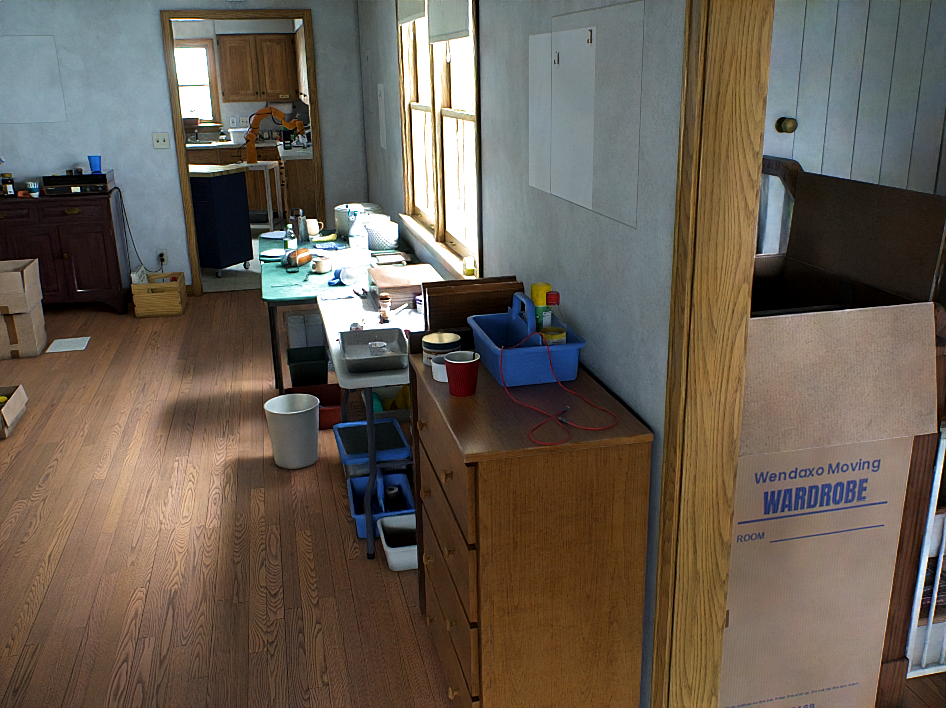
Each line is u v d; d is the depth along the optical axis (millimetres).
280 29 10281
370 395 3022
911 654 2421
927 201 1991
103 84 6495
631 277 2033
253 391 4930
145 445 4240
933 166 3133
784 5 2833
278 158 9890
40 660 2690
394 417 4438
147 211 6825
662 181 1829
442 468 2205
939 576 2366
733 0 1583
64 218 6295
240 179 7734
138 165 6713
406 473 3886
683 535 1909
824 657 2230
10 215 6210
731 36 1602
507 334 2522
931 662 2577
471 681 2073
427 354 2405
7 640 2789
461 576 2078
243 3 6546
